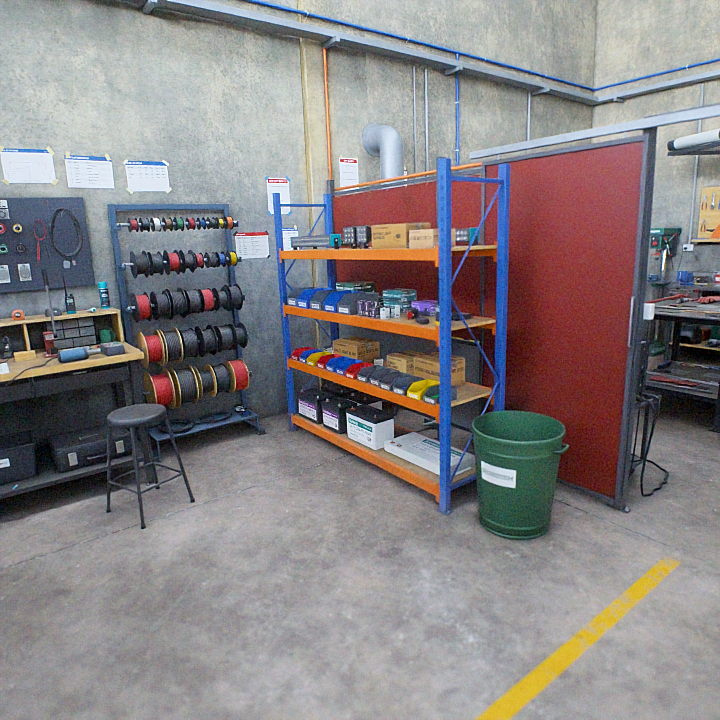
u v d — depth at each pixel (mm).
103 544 2727
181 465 3090
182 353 3764
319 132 4495
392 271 4103
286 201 4417
